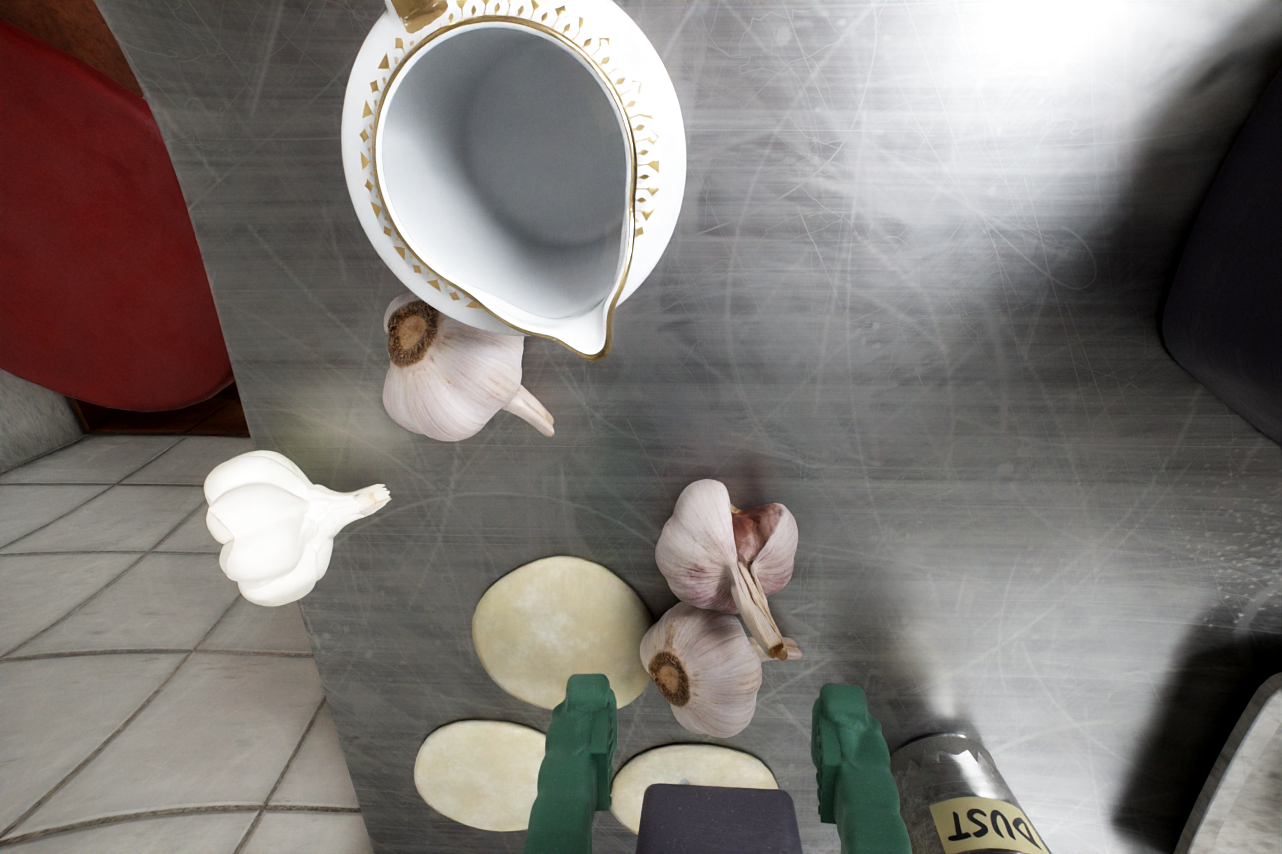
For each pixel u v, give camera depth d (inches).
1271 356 8.17
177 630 25.62
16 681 23.92
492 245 8.08
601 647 12.47
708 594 10.21
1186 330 9.14
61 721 22.24
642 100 5.40
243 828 18.59
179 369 25.39
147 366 25.37
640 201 5.67
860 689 9.26
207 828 18.67
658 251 6.02
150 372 25.49
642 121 5.44
